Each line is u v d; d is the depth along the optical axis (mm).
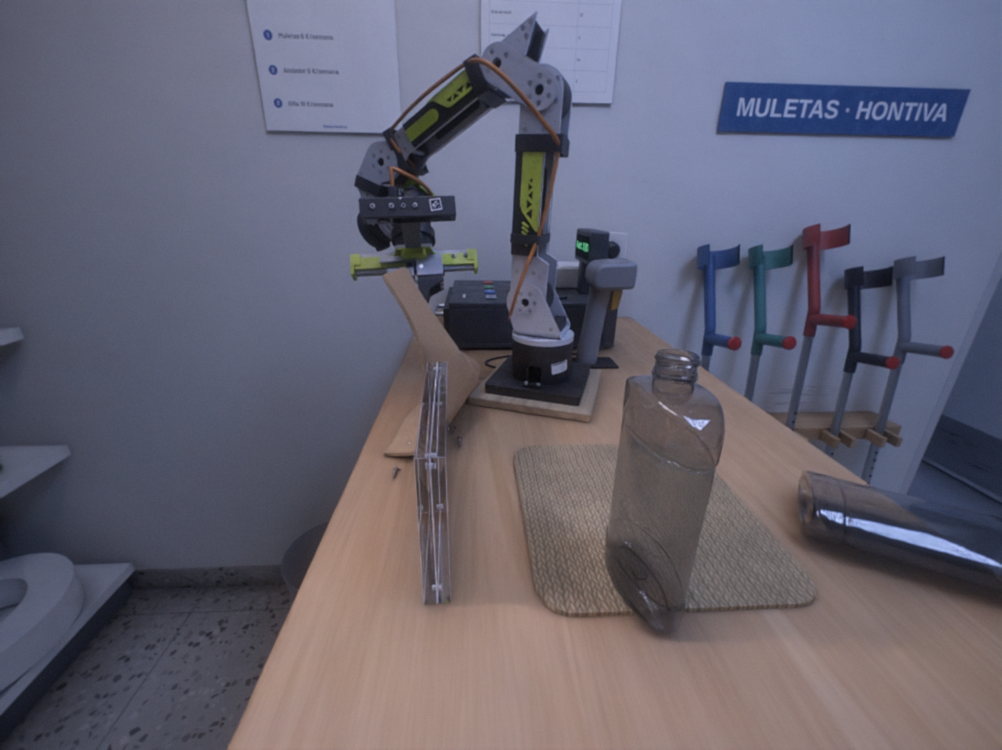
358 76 922
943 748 234
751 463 494
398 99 941
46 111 919
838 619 307
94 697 1091
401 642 287
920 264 1121
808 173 1053
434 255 624
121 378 1142
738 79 971
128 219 1004
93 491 1261
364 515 404
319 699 253
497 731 239
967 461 1976
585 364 715
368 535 379
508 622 302
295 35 890
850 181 1066
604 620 304
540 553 357
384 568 345
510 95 526
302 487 1298
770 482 460
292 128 950
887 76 986
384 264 622
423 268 615
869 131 1020
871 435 1195
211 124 945
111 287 1057
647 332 1010
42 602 1086
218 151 964
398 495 432
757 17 931
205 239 1029
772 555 358
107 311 1077
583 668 272
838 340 1222
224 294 1078
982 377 1914
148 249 1030
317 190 1005
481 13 894
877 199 1086
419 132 582
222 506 1306
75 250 1022
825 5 930
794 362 1239
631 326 1060
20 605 1078
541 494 430
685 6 916
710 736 238
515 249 590
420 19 898
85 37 877
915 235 1125
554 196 1039
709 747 233
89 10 862
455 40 915
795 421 1173
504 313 841
